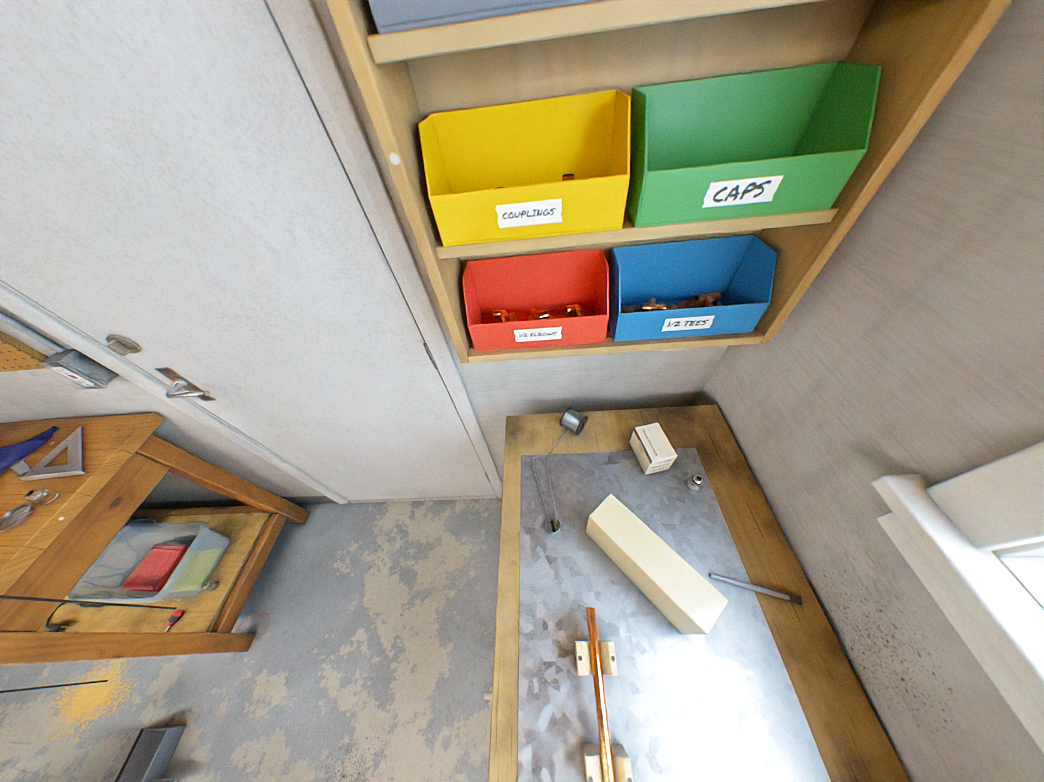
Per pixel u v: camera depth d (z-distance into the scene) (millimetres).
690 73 385
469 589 1345
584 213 399
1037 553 302
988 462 320
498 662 521
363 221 537
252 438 1140
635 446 726
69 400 946
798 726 441
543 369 836
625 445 760
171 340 755
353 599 1365
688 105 399
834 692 460
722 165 357
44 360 748
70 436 939
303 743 1092
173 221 536
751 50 369
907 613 404
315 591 1401
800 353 549
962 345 334
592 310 639
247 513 1469
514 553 627
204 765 1081
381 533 1540
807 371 537
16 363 782
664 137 425
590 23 274
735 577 563
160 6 351
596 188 377
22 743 1166
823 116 391
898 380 398
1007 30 287
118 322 711
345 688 1175
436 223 453
